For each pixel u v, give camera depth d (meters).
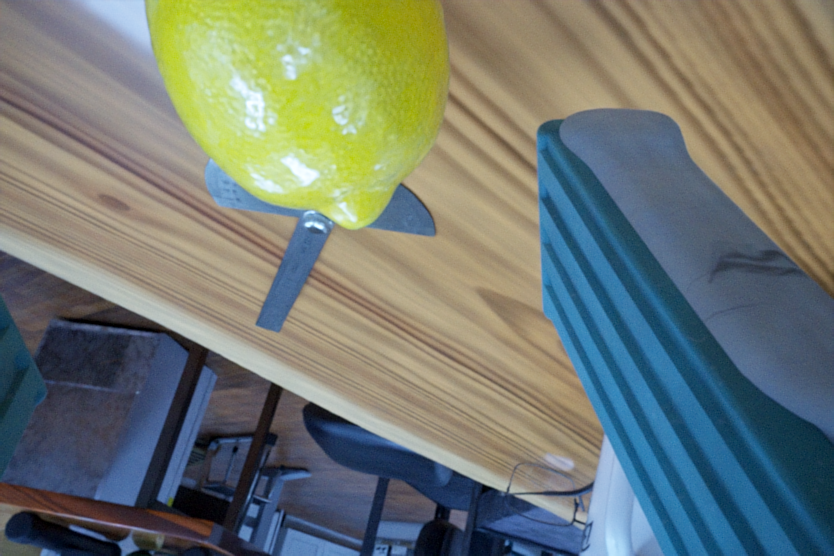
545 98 0.235
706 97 0.221
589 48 0.214
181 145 0.304
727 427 0.052
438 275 0.354
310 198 0.171
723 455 0.052
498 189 0.282
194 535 1.838
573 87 0.228
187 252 0.392
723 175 0.249
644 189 0.072
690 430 0.059
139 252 0.405
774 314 0.056
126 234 0.389
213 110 0.161
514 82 0.231
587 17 0.205
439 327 0.407
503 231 0.307
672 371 0.058
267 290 0.413
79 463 2.938
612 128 0.081
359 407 0.572
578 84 0.227
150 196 0.347
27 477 2.958
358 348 0.462
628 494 0.345
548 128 0.086
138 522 1.866
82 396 3.059
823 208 0.254
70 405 3.052
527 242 0.311
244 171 0.168
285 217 0.337
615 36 0.209
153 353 3.075
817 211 0.256
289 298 0.410
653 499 0.069
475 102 0.243
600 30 0.208
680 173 0.075
